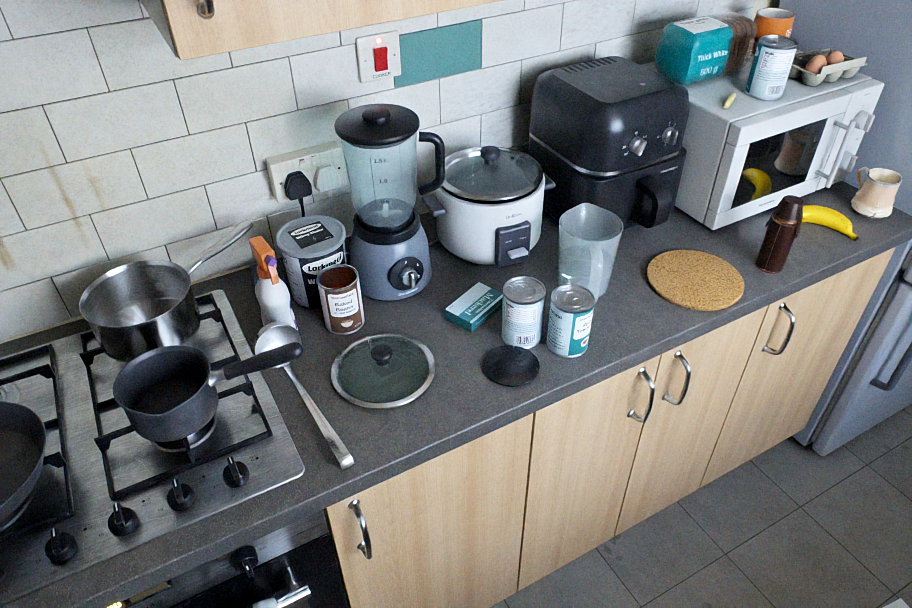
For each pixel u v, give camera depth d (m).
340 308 1.202
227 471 0.985
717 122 1.353
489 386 1.141
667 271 1.361
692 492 2.026
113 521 0.924
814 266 1.384
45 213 1.149
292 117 1.269
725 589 1.796
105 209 1.195
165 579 0.919
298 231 1.259
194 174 1.239
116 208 1.204
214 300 1.299
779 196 1.515
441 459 1.143
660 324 1.255
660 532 1.926
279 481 0.995
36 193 1.124
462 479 1.214
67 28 1.013
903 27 1.449
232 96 1.191
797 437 2.109
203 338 1.234
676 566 1.847
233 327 1.256
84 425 1.081
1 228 1.128
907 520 1.944
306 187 1.302
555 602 1.775
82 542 0.923
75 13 1.007
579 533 1.623
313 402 1.103
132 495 0.979
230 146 1.242
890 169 1.575
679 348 1.335
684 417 1.537
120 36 1.053
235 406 1.107
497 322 1.265
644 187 1.359
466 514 1.295
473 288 1.305
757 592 1.788
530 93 1.513
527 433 1.234
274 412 1.097
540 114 1.400
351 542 1.153
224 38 0.844
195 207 1.276
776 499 2.004
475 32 1.356
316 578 1.164
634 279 1.359
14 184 1.100
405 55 1.310
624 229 1.446
